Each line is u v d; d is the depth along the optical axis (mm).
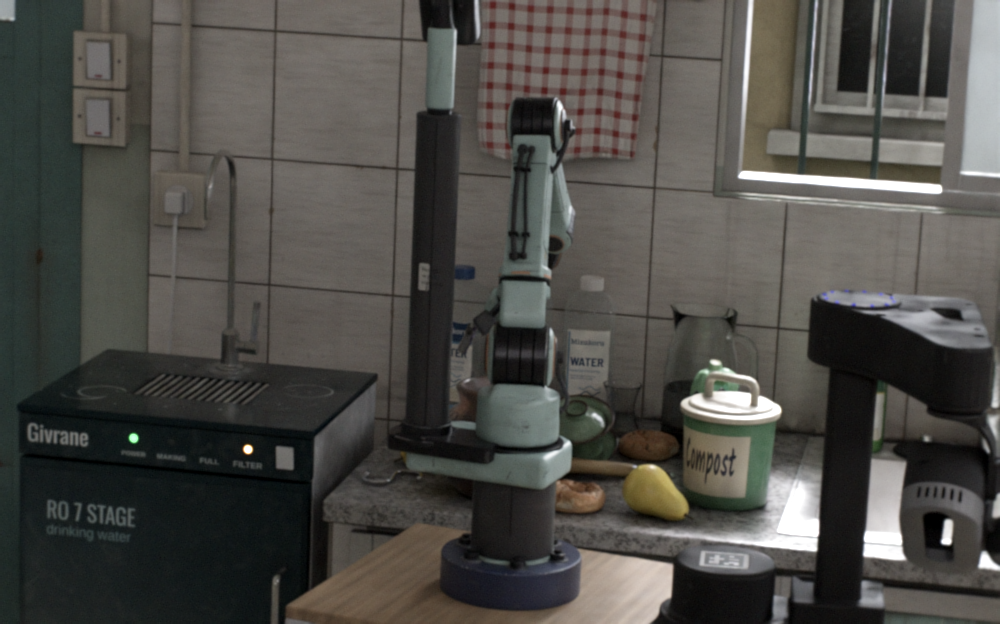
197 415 3466
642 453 3637
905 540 1906
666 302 3837
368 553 3399
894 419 3801
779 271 3792
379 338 3942
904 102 6387
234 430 3432
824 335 1988
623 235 3830
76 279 4032
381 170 3887
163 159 3956
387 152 3879
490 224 3869
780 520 3379
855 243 3760
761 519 3380
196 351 4008
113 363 3740
